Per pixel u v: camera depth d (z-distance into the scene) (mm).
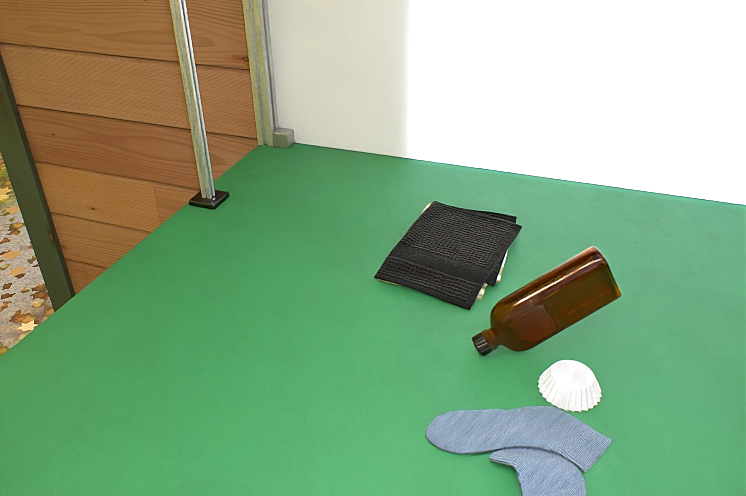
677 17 1188
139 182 1981
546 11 1258
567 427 827
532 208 1315
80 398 890
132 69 1774
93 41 1772
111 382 915
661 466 785
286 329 1007
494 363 938
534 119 1373
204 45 1659
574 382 864
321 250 1193
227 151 1804
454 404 873
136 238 2108
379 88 1455
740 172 1288
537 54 1304
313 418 855
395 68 1419
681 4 1176
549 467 763
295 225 1269
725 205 1316
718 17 1167
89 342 987
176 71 1728
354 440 823
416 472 782
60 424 851
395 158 1520
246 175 1454
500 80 1355
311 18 1426
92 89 1858
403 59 1402
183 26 1157
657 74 1248
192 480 776
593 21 1239
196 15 1623
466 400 878
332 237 1231
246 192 1387
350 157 1527
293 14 1435
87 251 2225
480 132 1428
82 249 2228
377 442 820
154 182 1966
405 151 1513
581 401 858
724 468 781
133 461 800
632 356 947
